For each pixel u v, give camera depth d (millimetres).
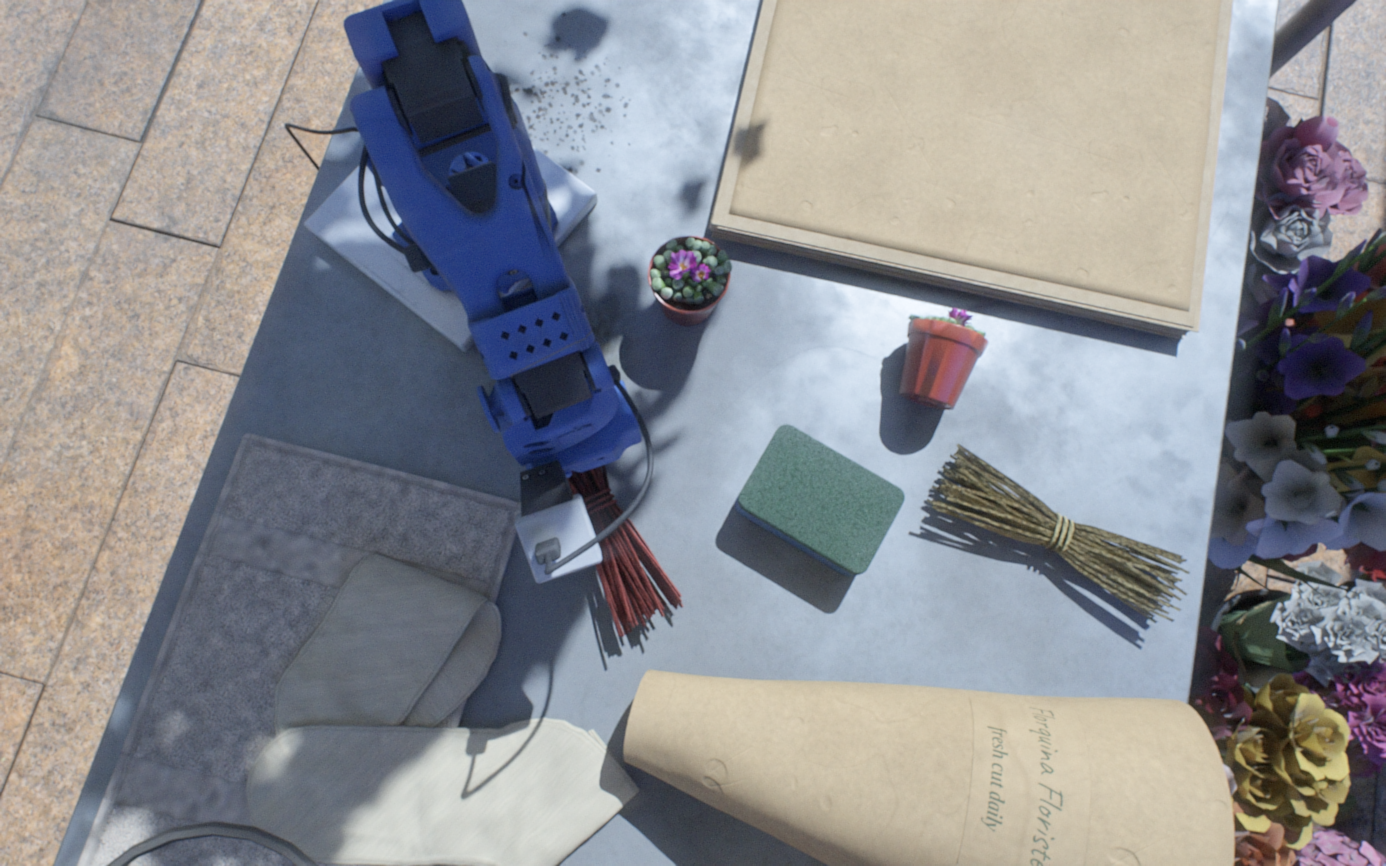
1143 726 438
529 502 438
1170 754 418
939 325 546
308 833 520
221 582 552
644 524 568
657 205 615
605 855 525
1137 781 409
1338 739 778
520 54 639
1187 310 585
